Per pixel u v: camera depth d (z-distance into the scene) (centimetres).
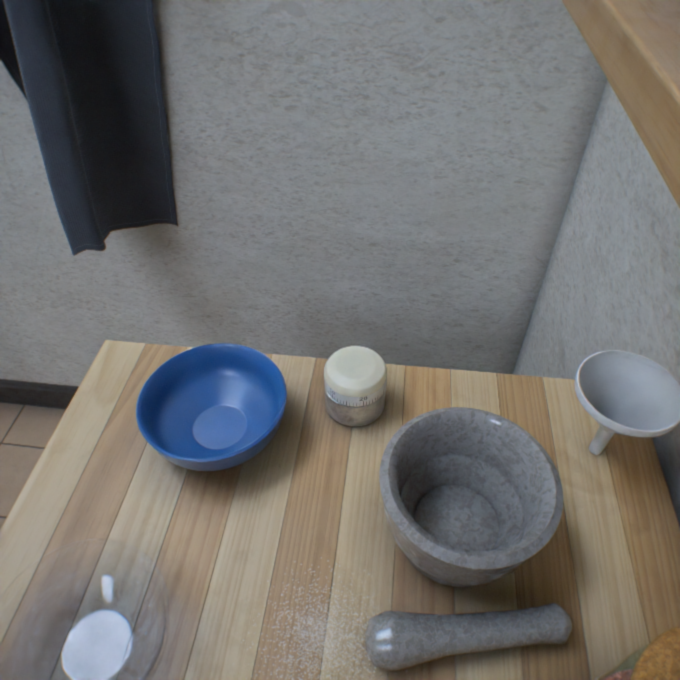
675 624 43.1
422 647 39.4
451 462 49.3
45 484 52.3
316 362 62.7
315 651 42.2
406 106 86.5
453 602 44.7
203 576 46.3
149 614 44.2
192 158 97.5
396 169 94.4
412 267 108.8
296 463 53.8
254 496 51.4
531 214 97.3
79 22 80.3
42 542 48.3
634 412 50.7
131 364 62.8
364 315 119.5
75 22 80.0
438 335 121.1
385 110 87.4
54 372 148.1
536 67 80.0
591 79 80.2
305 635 43.0
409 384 60.4
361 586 45.6
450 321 117.8
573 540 48.1
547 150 88.7
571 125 85.4
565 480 52.2
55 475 52.9
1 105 94.2
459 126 87.7
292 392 59.8
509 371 126.5
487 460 48.2
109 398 59.4
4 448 149.4
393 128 89.3
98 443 55.5
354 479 52.5
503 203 96.5
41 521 49.7
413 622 40.3
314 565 46.9
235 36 82.0
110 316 129.5
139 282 120.5
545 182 92.7
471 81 82.6
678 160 16.1
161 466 53.6
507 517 46.6
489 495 48.6
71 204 84.6
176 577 46.2
